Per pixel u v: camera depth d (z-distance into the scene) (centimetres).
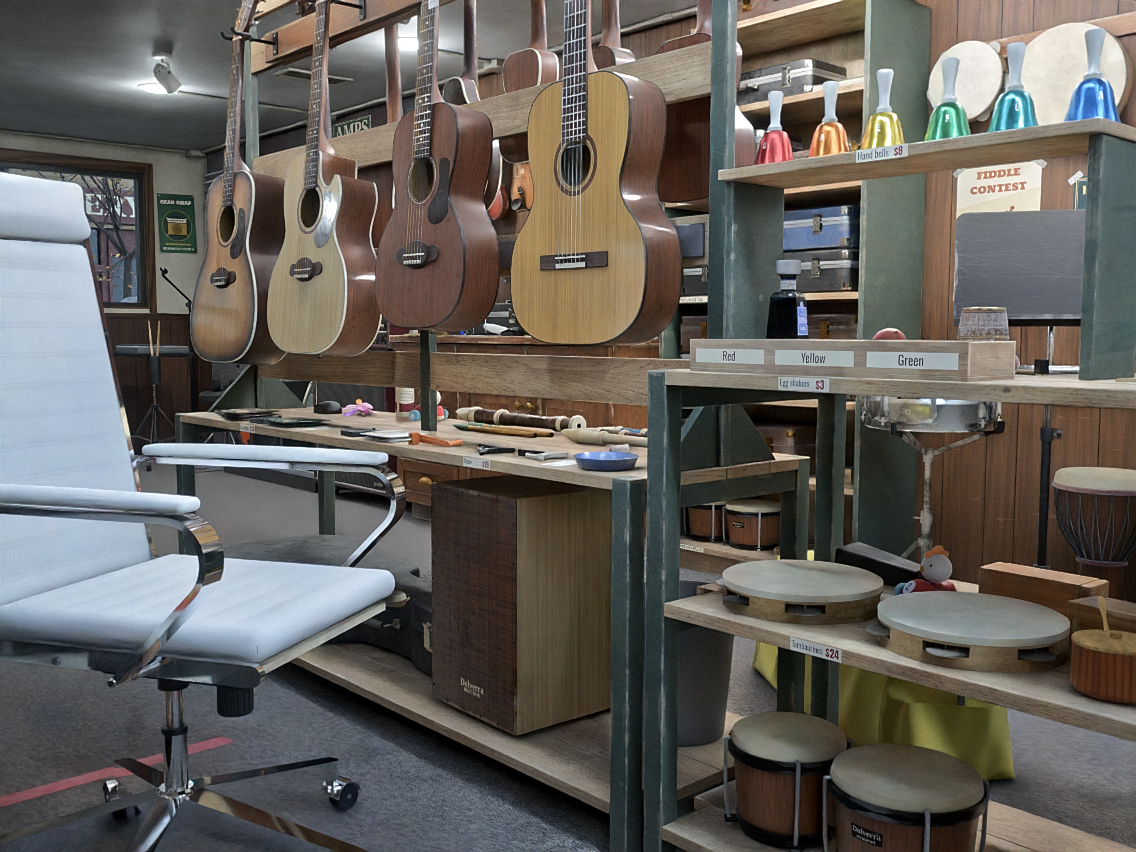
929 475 323.8
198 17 444.5
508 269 235.1
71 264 192.2
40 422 179.0
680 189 204.7
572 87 195.7
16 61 518.3
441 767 224.5
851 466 373.0
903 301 362.6
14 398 174.7
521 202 510.4
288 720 251.3
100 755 230.3
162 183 767.2
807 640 152.5
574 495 217.2
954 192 360.1
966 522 363.4
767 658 275.7
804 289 370.1
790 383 152.1
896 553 370.2
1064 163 332.9
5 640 154.8
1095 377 139.6
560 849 189.1
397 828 196.9
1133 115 317.4
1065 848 168.9
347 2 265.7
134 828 172.1
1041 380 139.4
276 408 333.1
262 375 324.6
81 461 186.1
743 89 378.4
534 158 205.2
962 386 133.0
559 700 218.4
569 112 196.6
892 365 142.5
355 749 234.0
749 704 262.9
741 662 296.3
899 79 352.3
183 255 780.7
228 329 293.8
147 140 733.4
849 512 396.0
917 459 375.7
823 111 378.2
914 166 164.4
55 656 152.4
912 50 356.2
